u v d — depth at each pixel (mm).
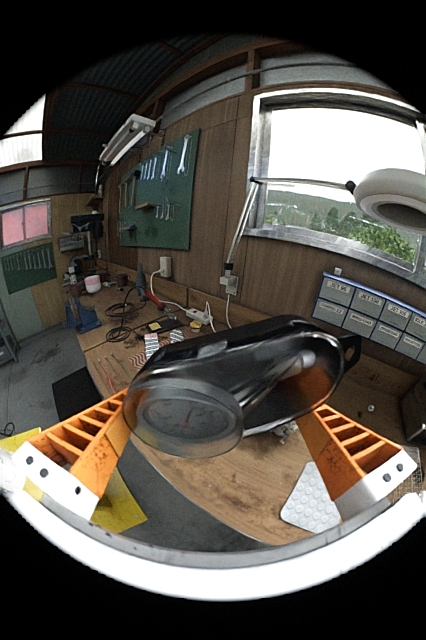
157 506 483
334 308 390
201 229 739
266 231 545
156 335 665
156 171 750
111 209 1323
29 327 1328
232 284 736
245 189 538
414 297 295
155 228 926
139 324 737
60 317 1799
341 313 381
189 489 202
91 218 1229
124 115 740
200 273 842
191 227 770
